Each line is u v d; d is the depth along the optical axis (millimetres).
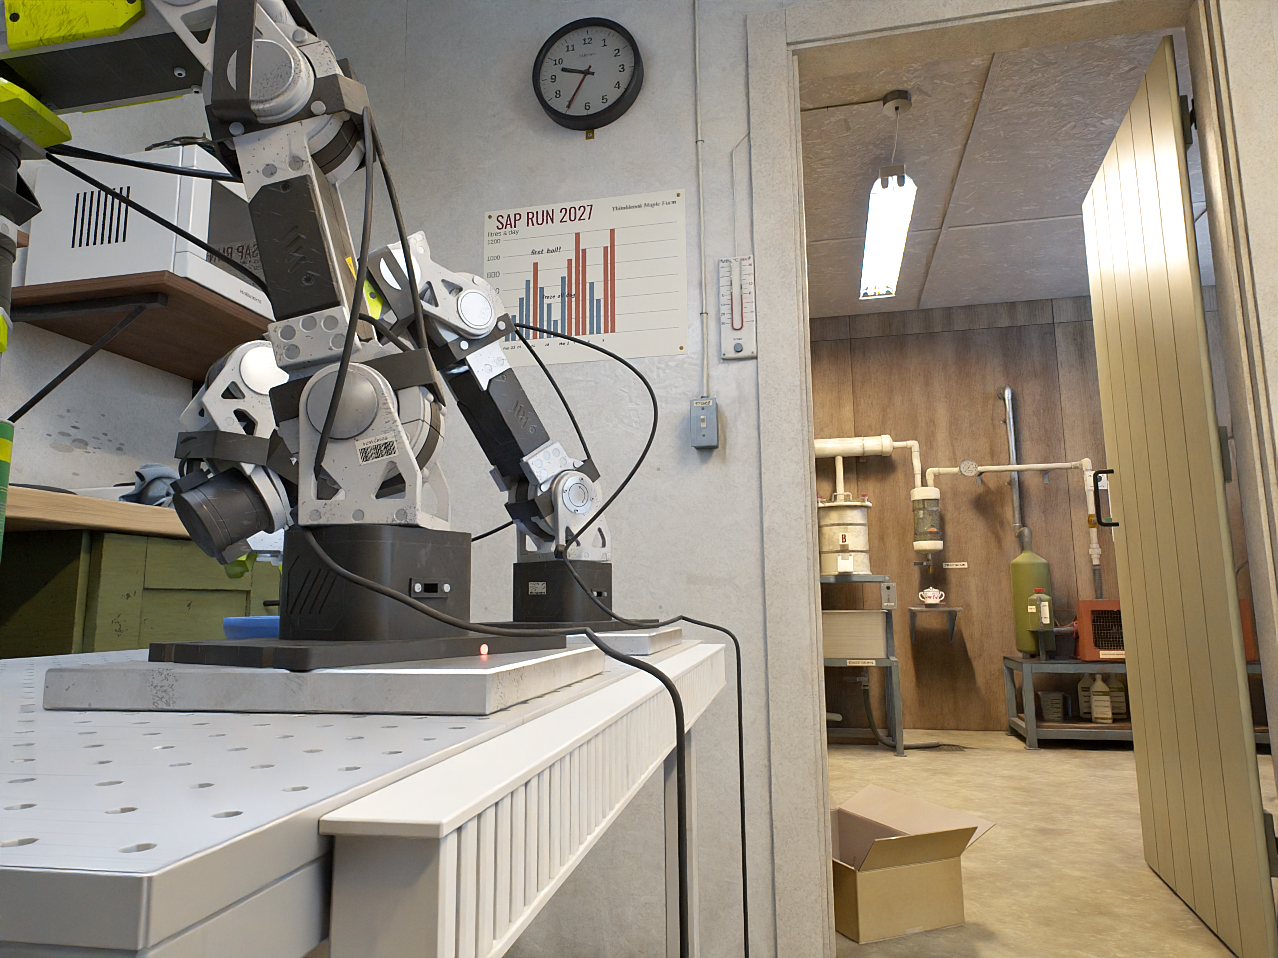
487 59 2113
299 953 182
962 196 3836
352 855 190
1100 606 4285
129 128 1855
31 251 1560
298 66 463
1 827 171
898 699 4159
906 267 4647
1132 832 2735
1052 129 3296
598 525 818
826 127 3264
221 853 157
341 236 493
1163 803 2198
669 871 925
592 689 447
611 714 357
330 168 505
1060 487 4984
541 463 787
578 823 299
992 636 4947
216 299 1518
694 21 2002
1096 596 4552
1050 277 4815
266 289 473
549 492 796
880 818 2299
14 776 223
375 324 460
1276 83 1685
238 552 632
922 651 5019
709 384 1864
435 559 443
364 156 530
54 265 1543
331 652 357
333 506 427
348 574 396
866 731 4662
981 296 5105
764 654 1754
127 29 476
